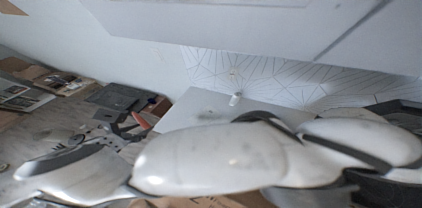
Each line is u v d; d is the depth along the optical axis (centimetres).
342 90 44.3
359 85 39.9
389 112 40.2
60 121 167.8
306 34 13.7
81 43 76.1
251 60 44.5
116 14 19.7
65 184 13.8
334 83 42.4
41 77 172.0
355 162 10.5
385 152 9.1
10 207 12.8
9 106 163.3
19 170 13.5
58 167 13.4
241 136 8.2
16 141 149.3
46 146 143.9
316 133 12.9
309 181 10.2
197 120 63.7
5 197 12.0
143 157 9.2
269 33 14.9
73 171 14.2
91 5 19.6
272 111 68.0
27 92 182.1
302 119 63.9
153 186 8.2
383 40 12.0
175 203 46.2
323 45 14.2
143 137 35.7
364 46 13.0
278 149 7.4
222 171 6.9
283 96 60.3
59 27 66.1
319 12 11.5
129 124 161.4
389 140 9.1
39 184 12.7
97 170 16.2
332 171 10.7
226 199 38.9
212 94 78.4
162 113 141.4
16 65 160.6
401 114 39.2
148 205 97.1
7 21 79.9
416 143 9.3
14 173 14.1
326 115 27.5
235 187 7.1
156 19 18.2
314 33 13.3
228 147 7.6
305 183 10.2
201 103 73.4
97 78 159.5
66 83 156.7
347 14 11.0
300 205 9.6
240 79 58.1
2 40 129.3
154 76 89.9
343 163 11.0
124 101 117.6
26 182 12.4
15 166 129.8
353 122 11.1
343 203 9.2
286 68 42.8
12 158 135.6
